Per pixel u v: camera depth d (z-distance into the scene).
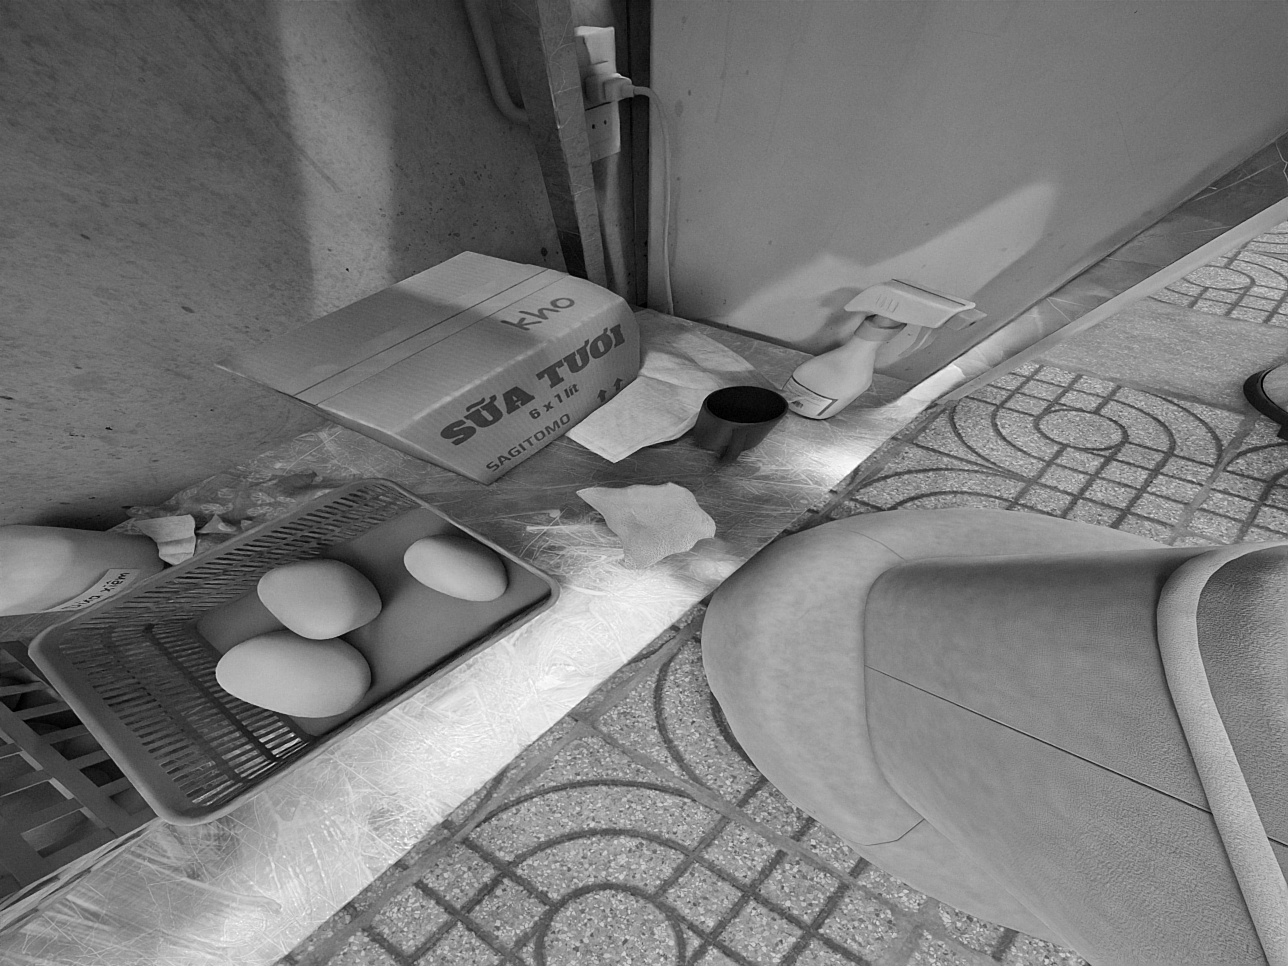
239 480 0.470
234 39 0.271
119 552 0.386
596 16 0.391
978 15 0.287
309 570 0.361
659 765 0.465
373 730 0.342
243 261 0.371
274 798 0.320
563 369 0.376
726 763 0.464
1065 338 0.479
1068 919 0.178
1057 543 0.416
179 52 0.262
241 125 0.304
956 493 0.634
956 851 0.298
